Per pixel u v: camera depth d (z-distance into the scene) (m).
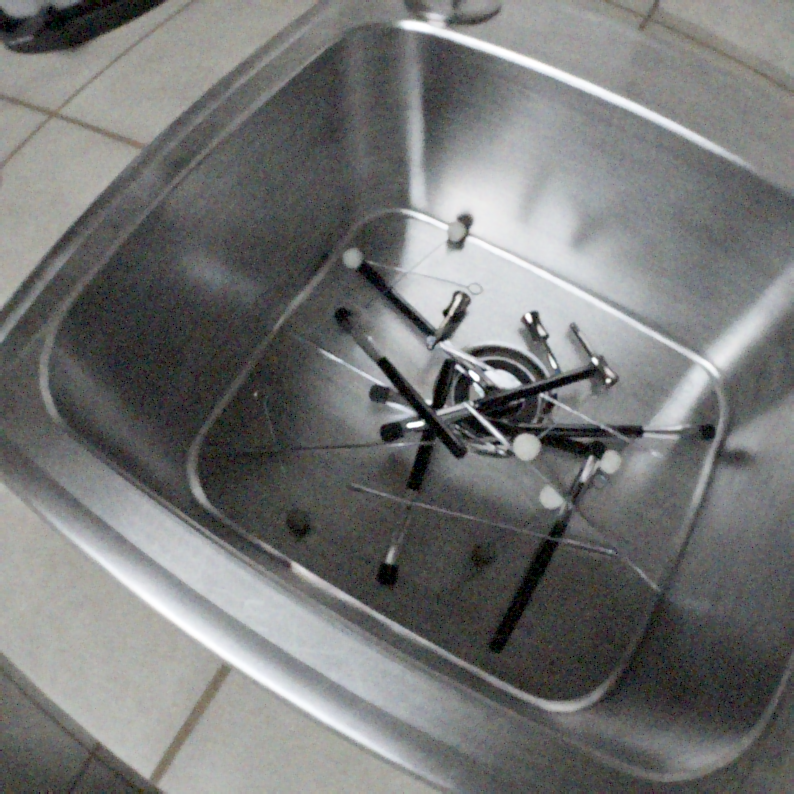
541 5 0.377
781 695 0.208
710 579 0.340
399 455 0.442
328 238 0.488
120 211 0.300
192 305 0.374
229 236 0.374
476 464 0.439
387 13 0.368
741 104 0.342
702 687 0.273
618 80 0.343
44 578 0.230
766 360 0.406
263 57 0.347
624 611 0.399
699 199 0.360
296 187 0.412
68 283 0.283
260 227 0.399
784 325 0.380
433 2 0.363
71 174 0.316
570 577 0.409
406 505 0.412
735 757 0.200
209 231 0.354
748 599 0.281
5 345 0.270
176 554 0.234
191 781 0.201
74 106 0.342
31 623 0.222
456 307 0.468
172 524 0.238
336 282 0.496
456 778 0.201
